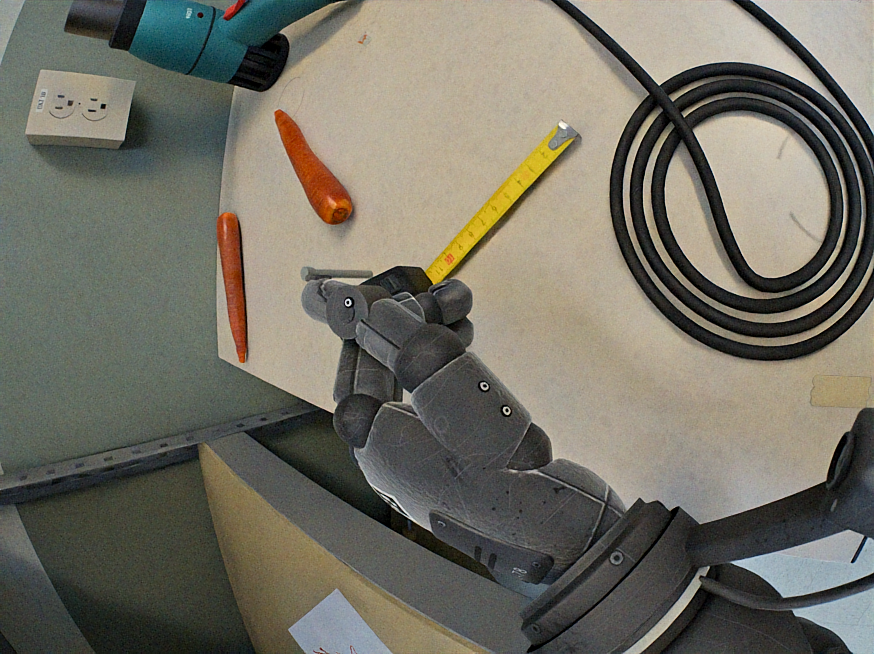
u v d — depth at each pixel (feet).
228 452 1.317
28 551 0.763
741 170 0.419
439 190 0.746
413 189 0.786
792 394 0.402
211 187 1.373
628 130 0.498
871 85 0.238
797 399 0.397
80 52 0.747
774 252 0.406
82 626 0.887
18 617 0.628
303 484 1.182
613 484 0.588
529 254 0.648
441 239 0.756
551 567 0.296
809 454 0.381
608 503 0.294
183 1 0.714
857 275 0.312
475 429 0.321
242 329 1.269
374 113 0.834
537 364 0.659
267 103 1.141
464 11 0.654
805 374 0.388
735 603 0.193
